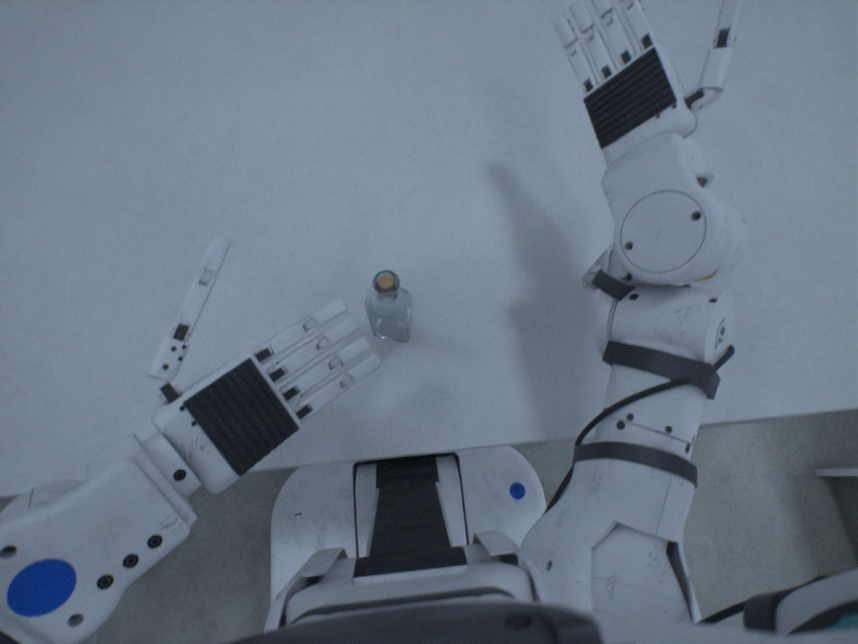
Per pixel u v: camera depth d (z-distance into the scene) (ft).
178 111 2.192
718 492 4.047
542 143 2.187
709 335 1.205
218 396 1.149
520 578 1.152
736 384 1.841
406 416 1.768
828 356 1.887
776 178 2.158
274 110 2.208
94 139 2.130
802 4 2.524
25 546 0.827
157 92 2.224
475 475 2.863
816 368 1.870
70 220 1.996
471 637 0.377
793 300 1.963
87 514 0.880
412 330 1.877
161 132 2.152
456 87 2.281
